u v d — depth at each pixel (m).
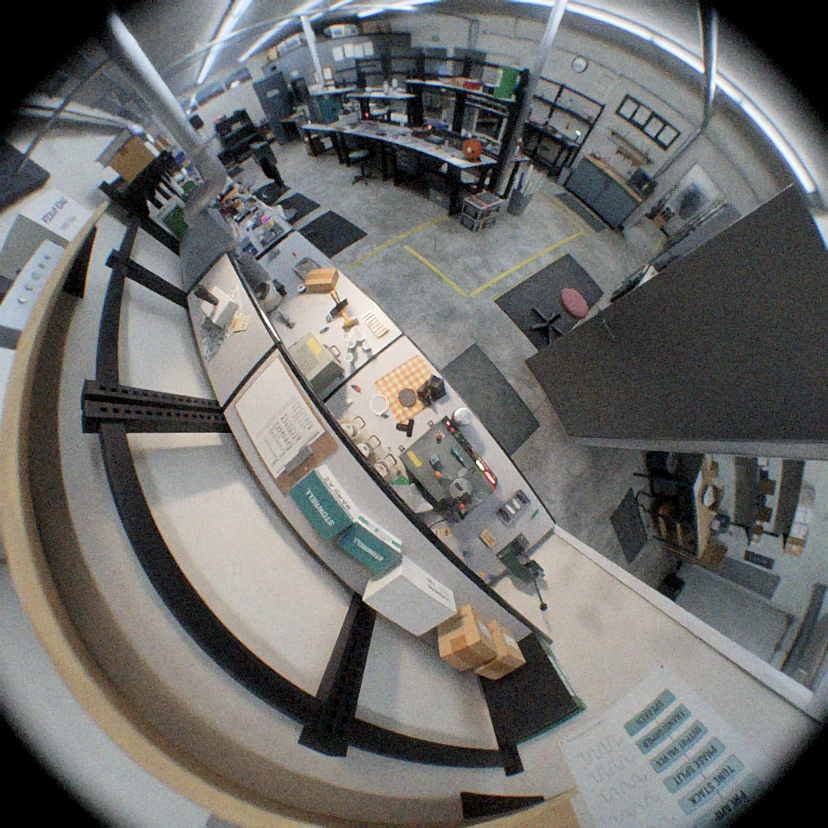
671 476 1.444
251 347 0.459
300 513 0.443
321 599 0.439
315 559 0.554
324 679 0.190
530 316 1.827
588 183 1.530
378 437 1.000
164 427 0.256
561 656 0.386
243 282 0.469
